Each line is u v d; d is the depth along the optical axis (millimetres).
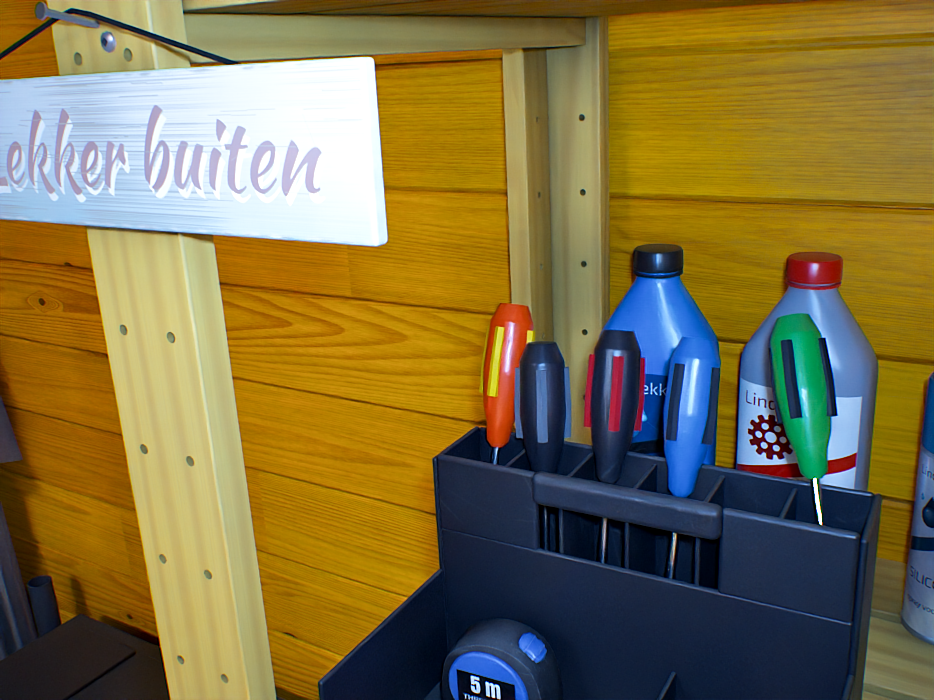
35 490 1512
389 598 1136
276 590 1250
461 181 910
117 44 395
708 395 536
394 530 1098
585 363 848
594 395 566
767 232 766
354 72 316
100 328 1291
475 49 617
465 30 603
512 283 814
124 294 442
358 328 1036
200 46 419
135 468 478
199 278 421
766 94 736
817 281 642
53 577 1564
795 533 479
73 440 1409
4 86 420
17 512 1565
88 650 1349
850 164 717
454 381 986
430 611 603
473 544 593
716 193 780
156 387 449
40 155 421
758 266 779
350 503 1124
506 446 625
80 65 412
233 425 450
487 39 628
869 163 710
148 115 375
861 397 643
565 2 507
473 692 565
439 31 578
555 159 806
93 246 444
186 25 411
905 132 691
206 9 397
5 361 1448
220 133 357
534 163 785
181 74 359
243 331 1137
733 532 497
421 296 976
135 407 463
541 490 545
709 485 559
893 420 756
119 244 433
